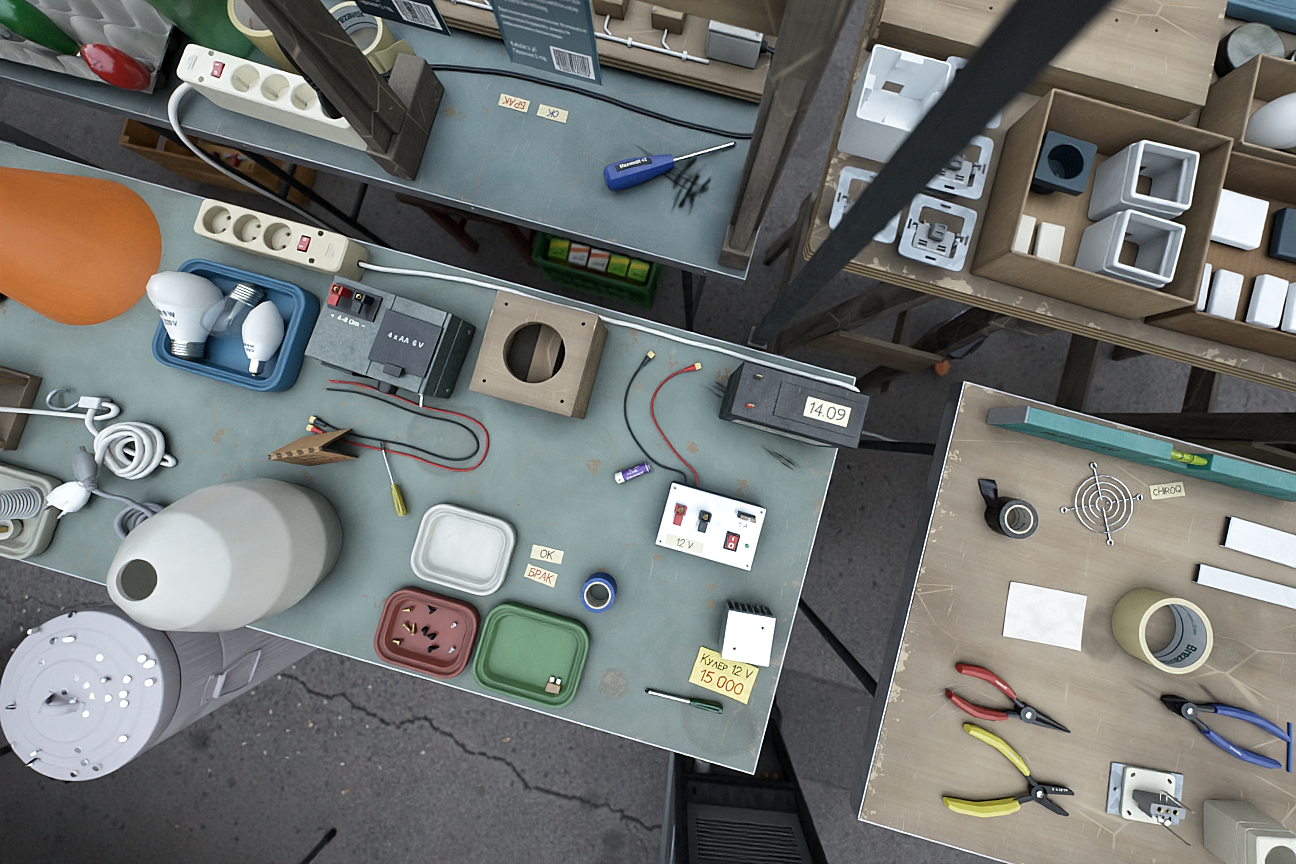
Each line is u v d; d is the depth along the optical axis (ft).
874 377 3.382
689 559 1.503
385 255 1.566
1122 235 1.098
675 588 1.498
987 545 1.409
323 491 1.517
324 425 1.514
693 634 1.489
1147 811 1.321
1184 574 1.403
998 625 1.394
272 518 1.267
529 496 1.516
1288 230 1.187
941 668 1.386
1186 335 1.216
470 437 1.528
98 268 1.452
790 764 2.931
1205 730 1.350
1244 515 1.414
